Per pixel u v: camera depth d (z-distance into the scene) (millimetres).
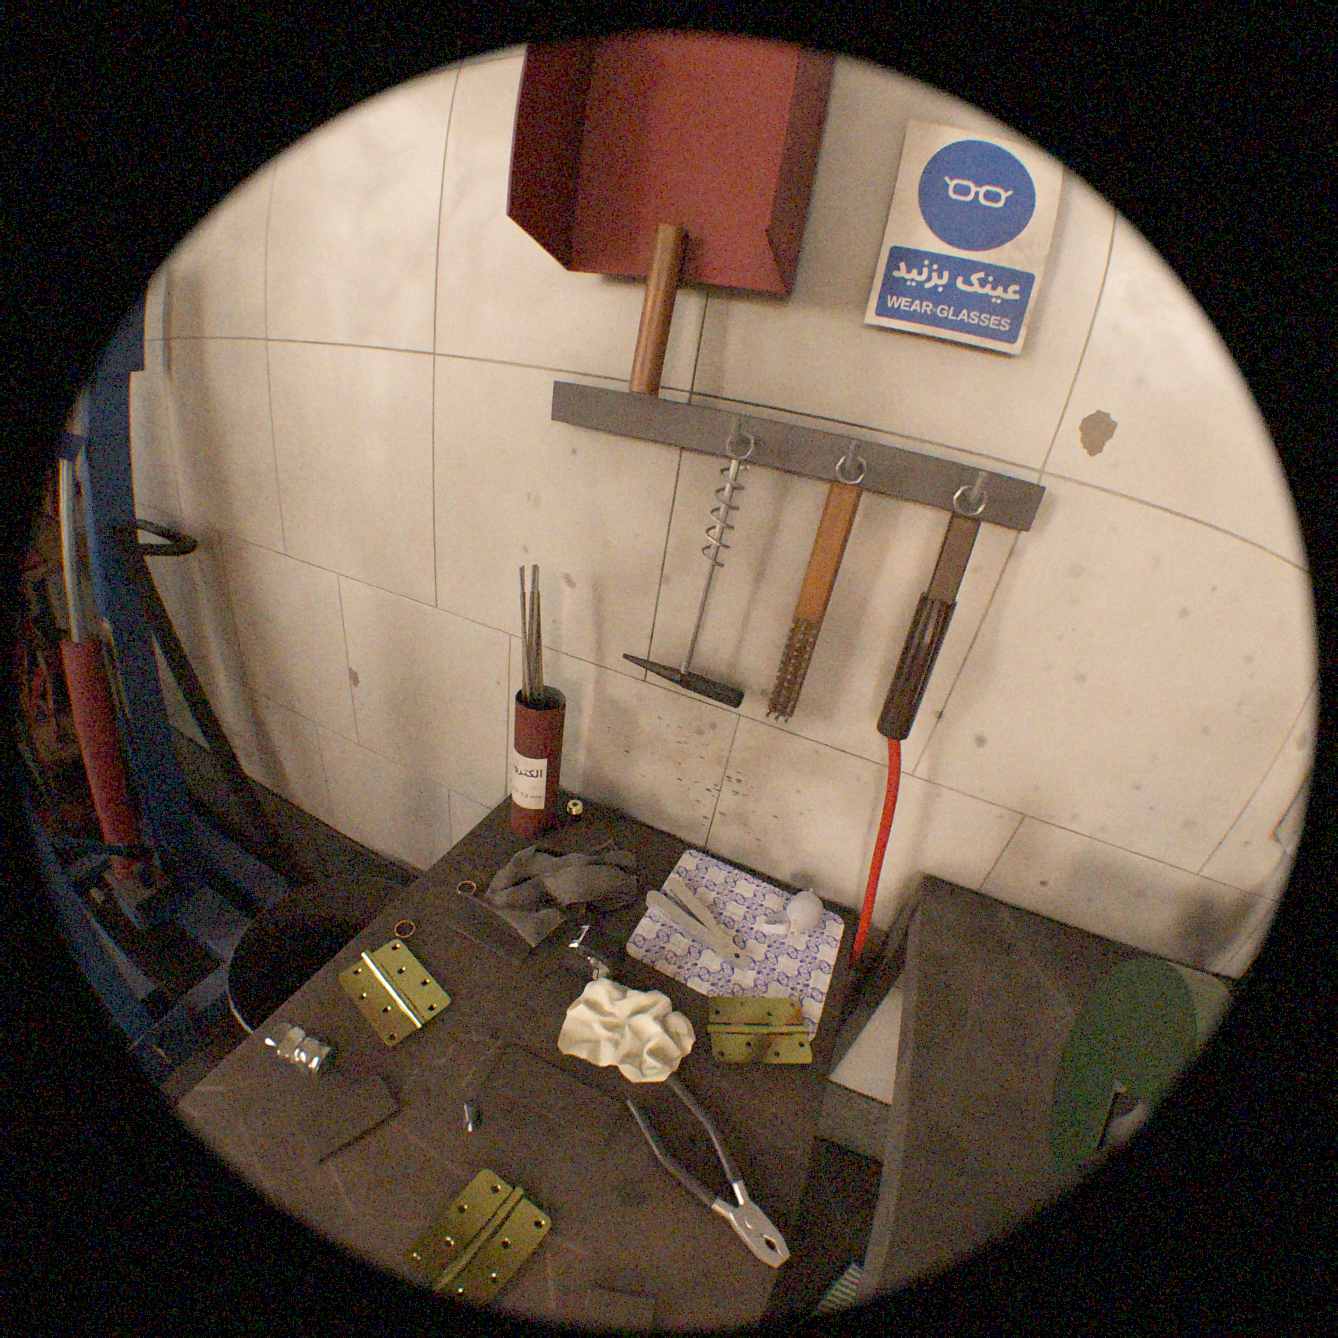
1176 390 391
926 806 629
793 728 656
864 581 559
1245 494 395
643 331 481
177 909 1137
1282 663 426
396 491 746
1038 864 602
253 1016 874
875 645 580
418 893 639
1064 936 591
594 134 448
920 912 605
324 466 781
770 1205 418
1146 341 387
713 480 577
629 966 604
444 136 526
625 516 632
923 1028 478
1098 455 437
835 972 633
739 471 564
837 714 628
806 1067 531
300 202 621
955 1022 486
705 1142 459
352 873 1226
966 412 466
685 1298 348
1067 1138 327
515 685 802
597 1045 516
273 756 1179
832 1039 560
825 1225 823
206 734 989
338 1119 417
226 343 765
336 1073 453
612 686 735
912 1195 354
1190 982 287
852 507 485
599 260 500
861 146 408
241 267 698
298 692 1035
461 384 644
